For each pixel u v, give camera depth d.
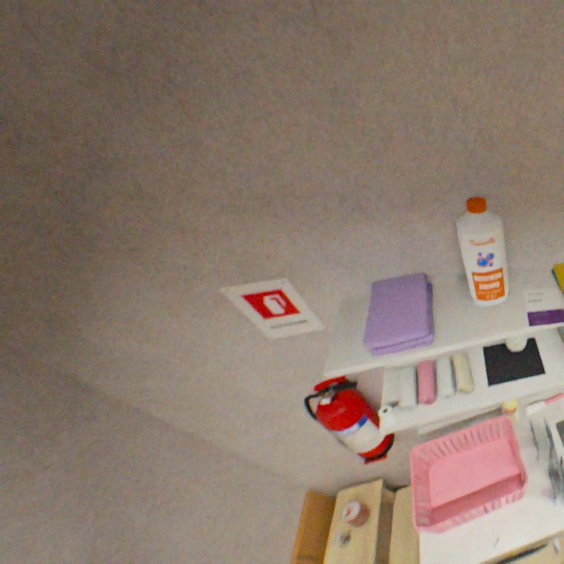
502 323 0.788
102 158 0.525
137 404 0.894
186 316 0.759
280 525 1.337
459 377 0.998
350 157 0.634
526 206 0.837
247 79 0.513
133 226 0.603
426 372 1.007
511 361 1.096
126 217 0.590
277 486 1.367
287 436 1.216
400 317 0.720
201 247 0.665
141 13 0.437
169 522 0.919
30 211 0.543
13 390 0.674
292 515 1.420
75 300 0.661
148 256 0.646
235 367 0.910
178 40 0.464
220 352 0.859
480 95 0.629
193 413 0.984
